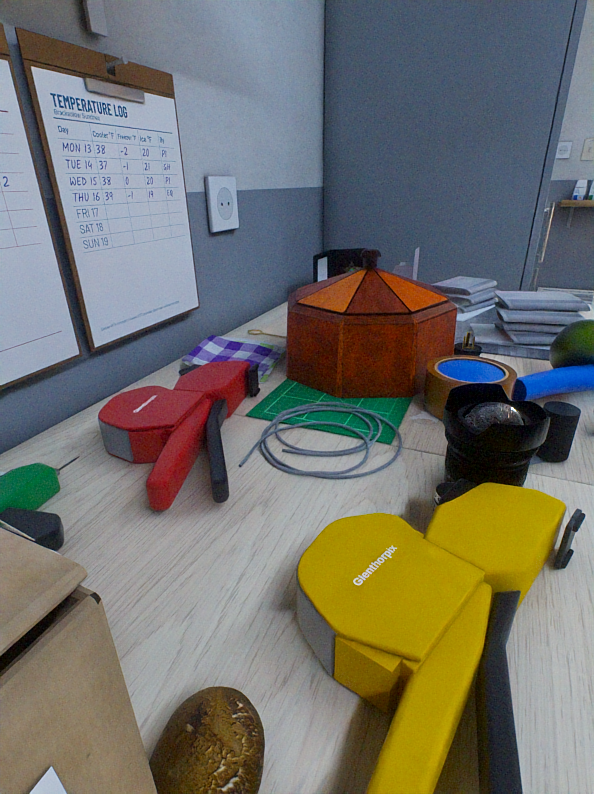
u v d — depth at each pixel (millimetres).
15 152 428
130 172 558
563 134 2672
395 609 247
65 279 517
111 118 521
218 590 312
